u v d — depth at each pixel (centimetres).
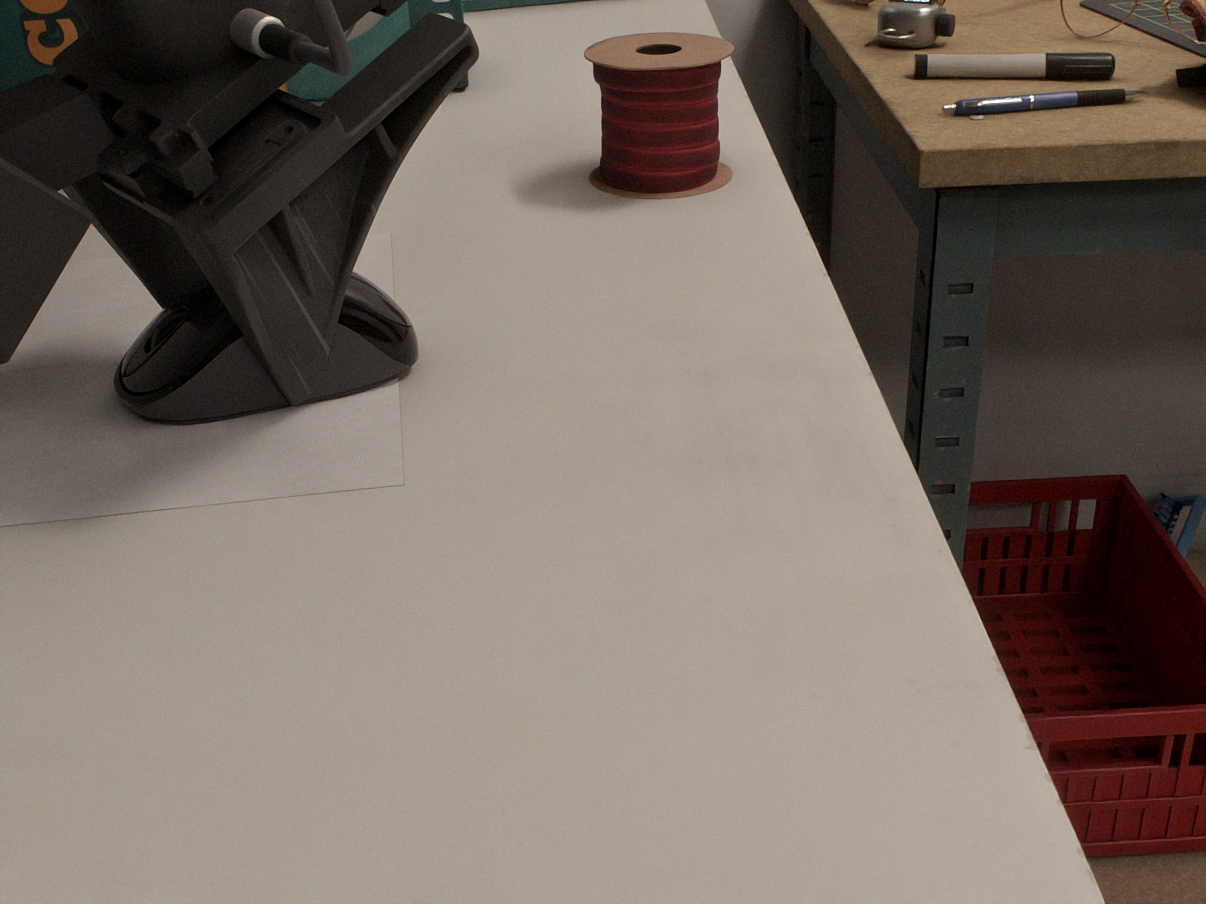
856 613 34.9
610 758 30.7
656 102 60.5
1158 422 167.6
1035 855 27.7
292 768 30.8
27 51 75.1
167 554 38.5
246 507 40.5
